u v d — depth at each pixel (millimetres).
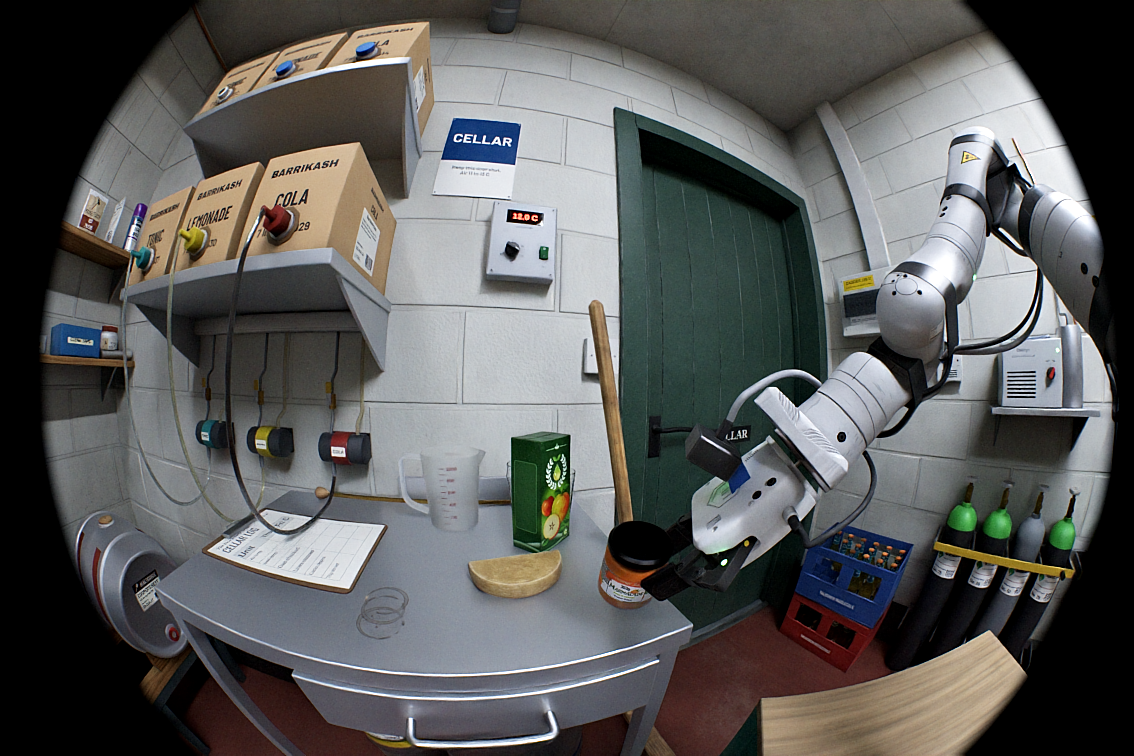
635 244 789
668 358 981
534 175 720
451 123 636
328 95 307
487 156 674
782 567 1134
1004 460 295
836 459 143
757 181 998
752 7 455
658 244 979
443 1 493
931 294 125
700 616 1059
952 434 550
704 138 930
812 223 1167
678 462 994
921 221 606
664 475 976
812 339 1126
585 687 220
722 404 1058
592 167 774
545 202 730
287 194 274
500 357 695
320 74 244
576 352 753
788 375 236
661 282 979
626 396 774
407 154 518
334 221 312
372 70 294
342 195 314
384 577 320
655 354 965
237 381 462
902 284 148
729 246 1092
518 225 663
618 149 782
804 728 99
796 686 562
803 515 180
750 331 1115
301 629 166
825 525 1087
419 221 631
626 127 794
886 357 179
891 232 766
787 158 1143
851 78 582
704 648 935
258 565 222
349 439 523
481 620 278
